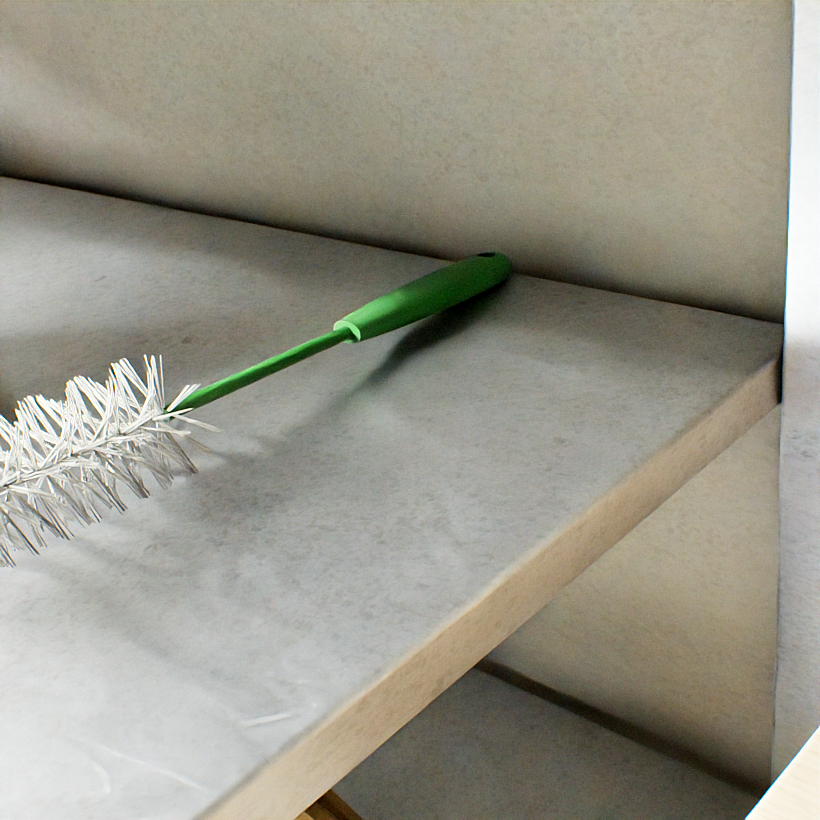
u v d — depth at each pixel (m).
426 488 0.395
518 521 0.371
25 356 0.539
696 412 0.418
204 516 0.397
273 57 0.599
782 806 0.307
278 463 0.423
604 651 0.718
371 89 0.567
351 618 0.338
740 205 0.470
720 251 0.490
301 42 0.580
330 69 0.578
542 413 0.431
